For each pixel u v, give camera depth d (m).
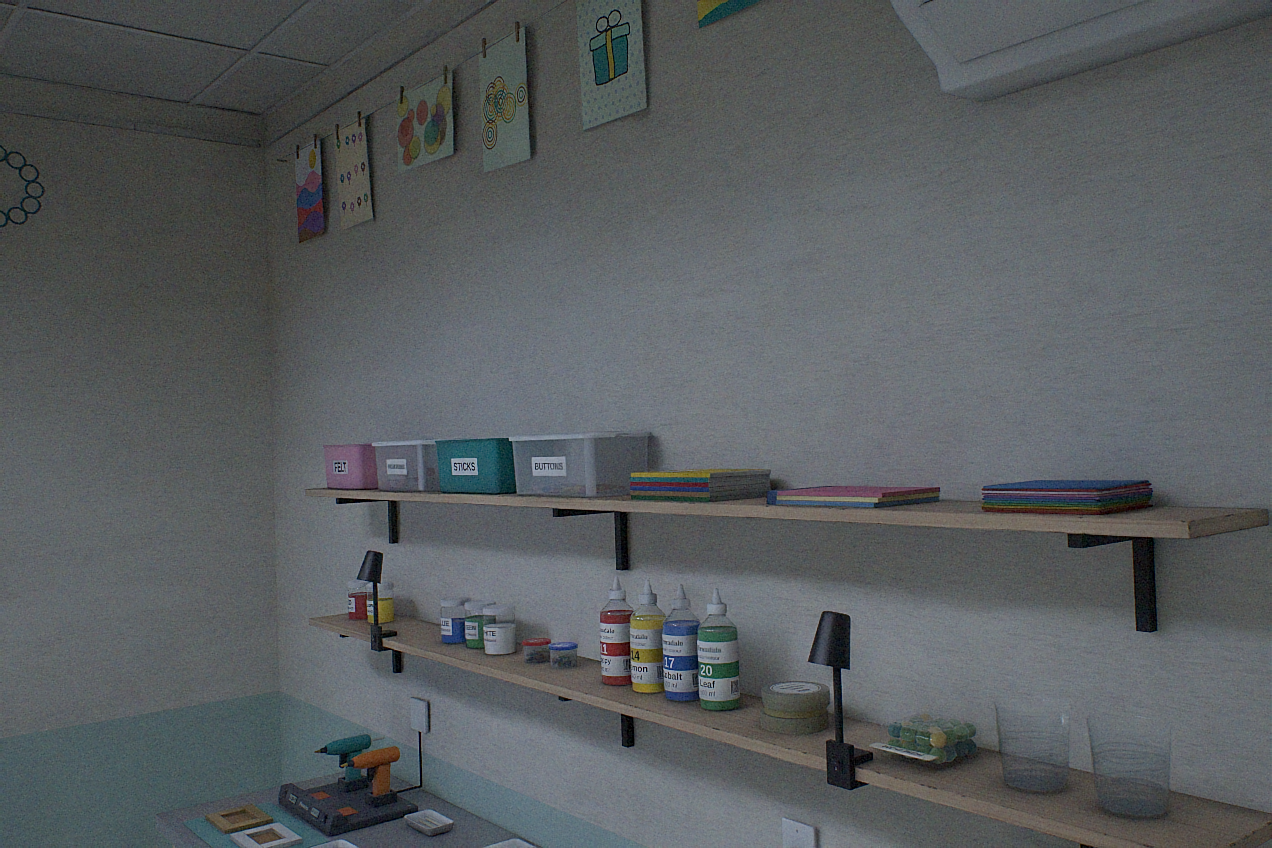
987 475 1.610
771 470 1.953
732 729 1.759
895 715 1.747
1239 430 1.335
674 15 2.142
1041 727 1.547
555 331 2.475
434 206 2.908
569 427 2.438
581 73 2.346
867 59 1.773
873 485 1.775
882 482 1.761
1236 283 1.336
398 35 3.056
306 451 3.609
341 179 3.310
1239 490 1.336
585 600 2.399
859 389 1.795
